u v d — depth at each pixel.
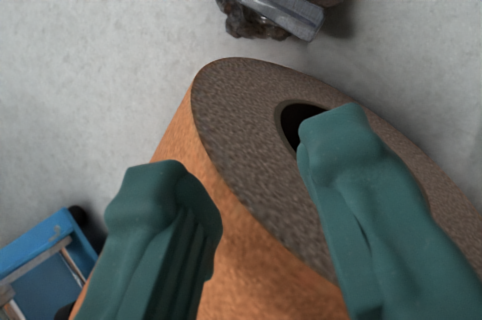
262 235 0.090
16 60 0.304
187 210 0.073
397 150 0.195
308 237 0.095
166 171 0.075
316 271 0.085
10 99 0.310
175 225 0.068
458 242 0.135
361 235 0.055
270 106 0.160
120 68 0.278
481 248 0.140
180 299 0.061
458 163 0.227
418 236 0.053
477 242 0.143
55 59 0.293
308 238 0.095
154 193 0.069
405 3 0.227
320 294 0.085
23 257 0.289
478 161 0.224
